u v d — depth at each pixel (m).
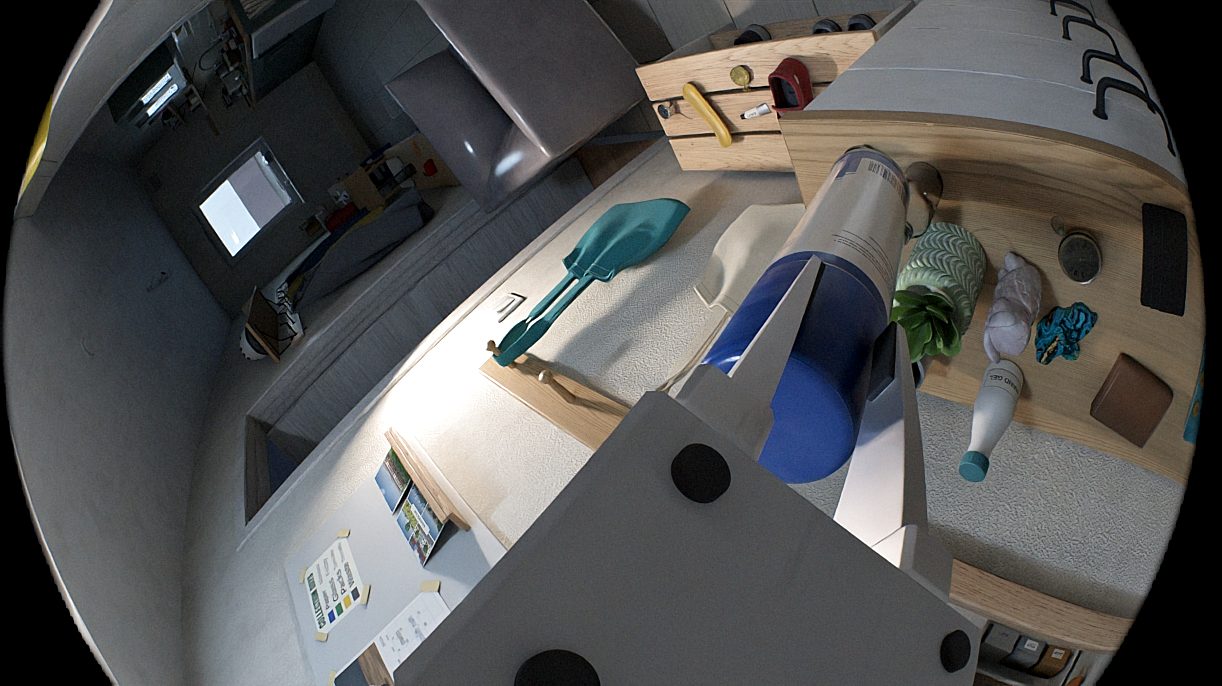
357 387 2.038
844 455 0.130
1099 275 0.246
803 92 0.846
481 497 0.789
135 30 0.812
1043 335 0.332
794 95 0.885
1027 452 0.404
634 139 2.080
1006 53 0.360
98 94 0.880
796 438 0.137
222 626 0.788
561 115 1.239
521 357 1.014
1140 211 0.171
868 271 0.160
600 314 1.032
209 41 2.454
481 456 0.868
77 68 0.493
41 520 0.346
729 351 0.137
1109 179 0.191
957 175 0.328
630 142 2.118
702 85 1.066
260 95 3.905
